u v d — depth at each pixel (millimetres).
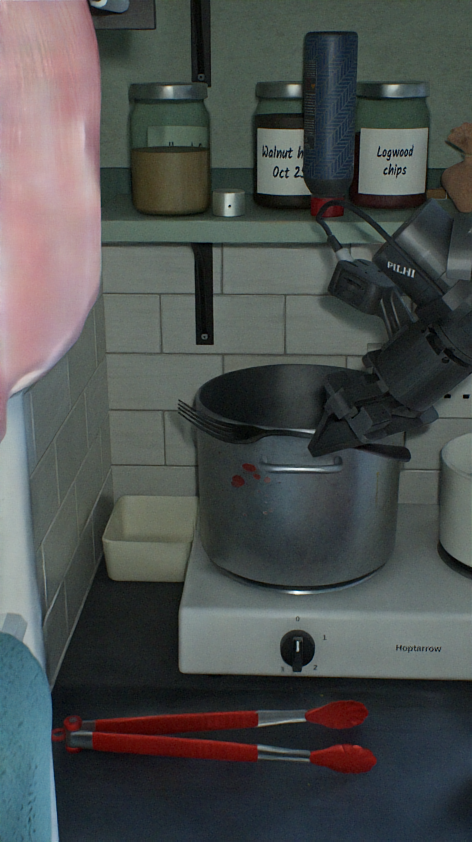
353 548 998
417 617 974
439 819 820
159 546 1163
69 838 802
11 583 595
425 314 740
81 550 1132
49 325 293
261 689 988
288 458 953
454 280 717
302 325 1249
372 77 1156
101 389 1241
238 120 1179
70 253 308
